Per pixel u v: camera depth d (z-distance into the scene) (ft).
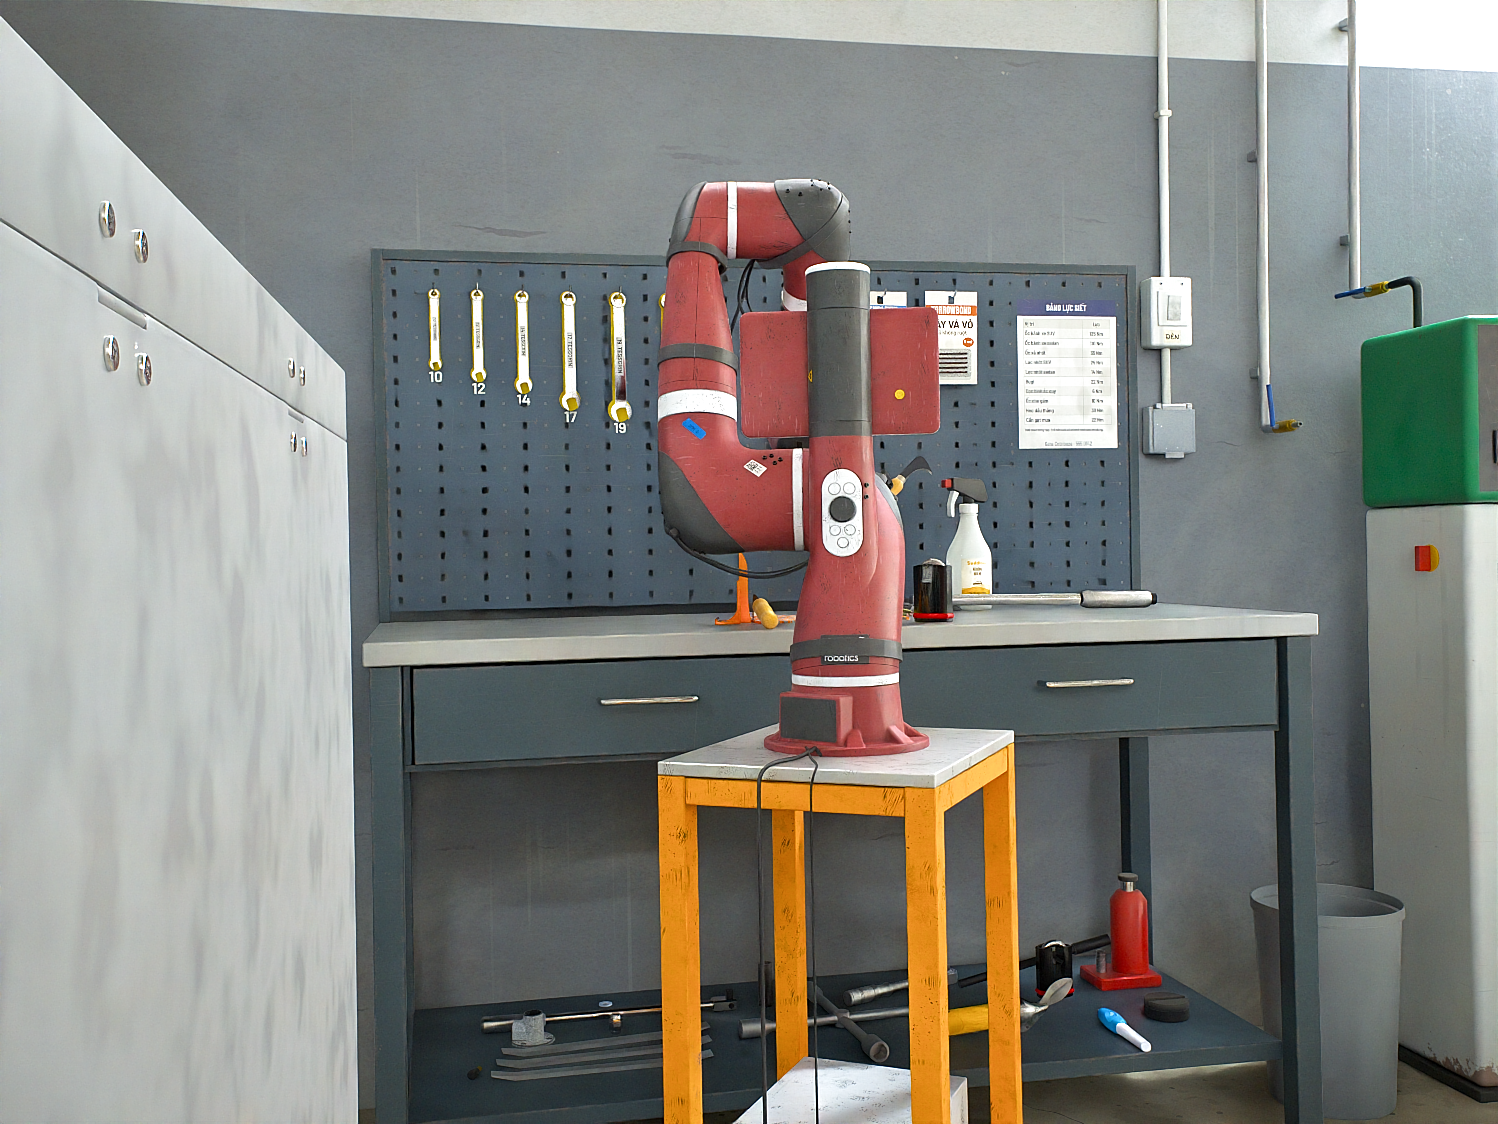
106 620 0.716
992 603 8.689
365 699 8.925
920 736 6.088
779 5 9.444
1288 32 10.176
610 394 9.022
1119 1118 8.578
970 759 5.782
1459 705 8.886
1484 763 8.814
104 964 0.704
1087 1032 8.100
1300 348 10.203
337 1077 1.553
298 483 1.344
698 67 9.337
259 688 1.125
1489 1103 8.774
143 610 0.785
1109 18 9.907
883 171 9.588
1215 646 7.714
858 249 9.555
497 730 6.955
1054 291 9.616
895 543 6.113
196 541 0.916
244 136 8.780
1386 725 9.561
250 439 1.108
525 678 6.981
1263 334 10.005
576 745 7.031
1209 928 10.070
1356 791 10.295
